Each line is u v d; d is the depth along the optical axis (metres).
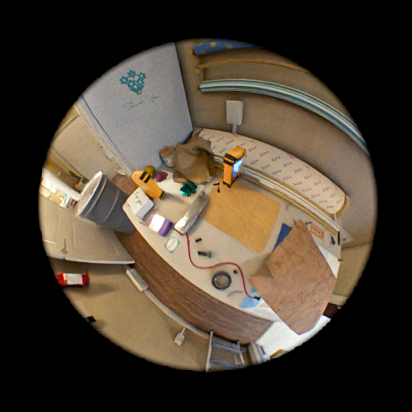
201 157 0.398
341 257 0.302
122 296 0.486
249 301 0.171
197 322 0.633
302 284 0.156
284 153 0.277
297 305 0.125
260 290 0.171
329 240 0.193
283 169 0.290
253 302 0.168
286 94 0.118
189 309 0.731
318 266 0.165
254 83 0.140
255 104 0.238
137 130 0.266
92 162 1.310
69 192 0.736
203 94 0.288
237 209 0.299
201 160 0.396
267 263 0.206
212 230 0.281
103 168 1.670
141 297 0.655
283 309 0.133
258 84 0.137
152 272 0.967
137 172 0.241
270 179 0.314
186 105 0.356
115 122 0.175
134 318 0.348
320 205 0.248
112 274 0.629
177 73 0.180
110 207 0.791
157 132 0.347
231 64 0.118
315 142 0.198
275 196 0.310
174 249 0.263
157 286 0.878
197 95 0.302
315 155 0.234
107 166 1.755
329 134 0.130
